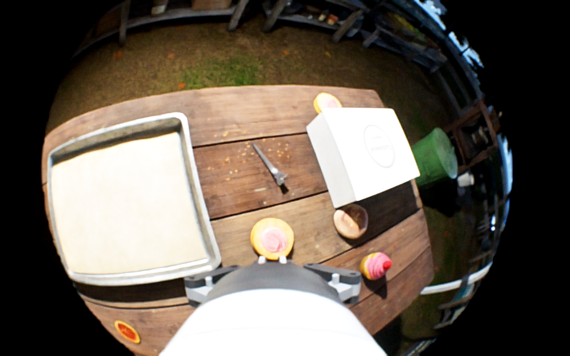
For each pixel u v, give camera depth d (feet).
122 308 0.879
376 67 8.394
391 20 7.516
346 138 1.551
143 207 1.153
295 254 1.420
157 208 1.190
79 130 1.089
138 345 0.742
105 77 4.102
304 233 1.492
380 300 1.517
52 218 0.700
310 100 1.908
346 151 1.510
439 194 7.276
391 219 1.822
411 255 1.793
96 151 1.112
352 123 1.629
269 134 1.645
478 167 10.442
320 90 2.002
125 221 1.080
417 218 1.971
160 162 1.277
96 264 0.883
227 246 1.289
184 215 1.238
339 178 1.546
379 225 1.748
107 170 1.116
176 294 1.068
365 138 1.630
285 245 1.357
